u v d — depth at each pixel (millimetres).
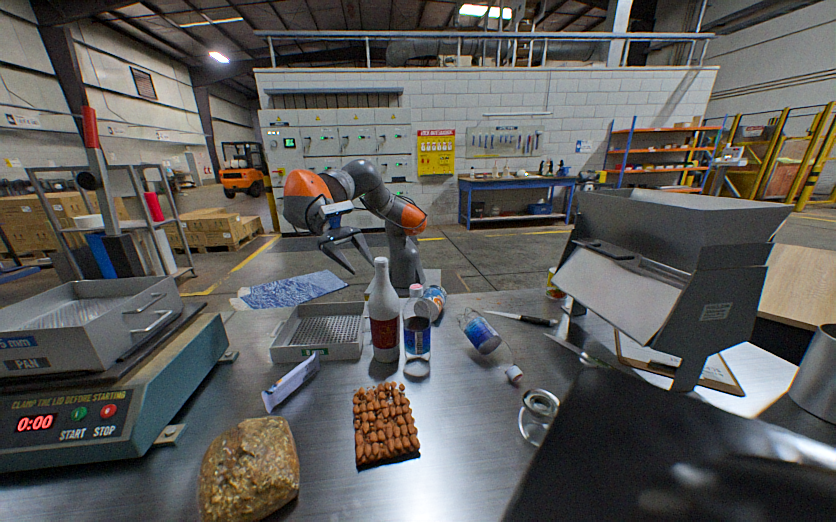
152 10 11973
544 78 5020
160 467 511
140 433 515
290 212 828
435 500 448
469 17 14859
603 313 684
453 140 5202
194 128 18052
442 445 534
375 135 4662
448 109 5035
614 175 5774
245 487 412
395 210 1380
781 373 677
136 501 460
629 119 5417
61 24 10246
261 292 2958
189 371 651
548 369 714
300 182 804
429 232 5179
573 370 708
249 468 425
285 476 438
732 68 9520
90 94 11805
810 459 181
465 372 713
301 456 522
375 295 696
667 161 5787
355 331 880
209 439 560
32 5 9912
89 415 509
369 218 5122
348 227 810
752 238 513
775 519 142
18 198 3899
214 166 20342
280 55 18381
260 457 440
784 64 8322
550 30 15961
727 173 6927
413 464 502
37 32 10051
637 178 5848
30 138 9645
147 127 14672
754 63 8969
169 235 4243
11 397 515
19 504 461
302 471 497
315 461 513
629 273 671
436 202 5591
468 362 747
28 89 9678
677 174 5906
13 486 488
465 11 14380
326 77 4680
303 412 614
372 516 431
